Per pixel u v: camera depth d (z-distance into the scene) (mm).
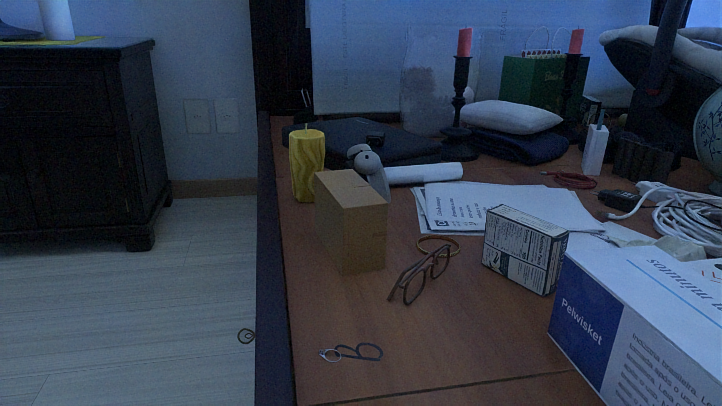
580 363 479
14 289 1152
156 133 1511
